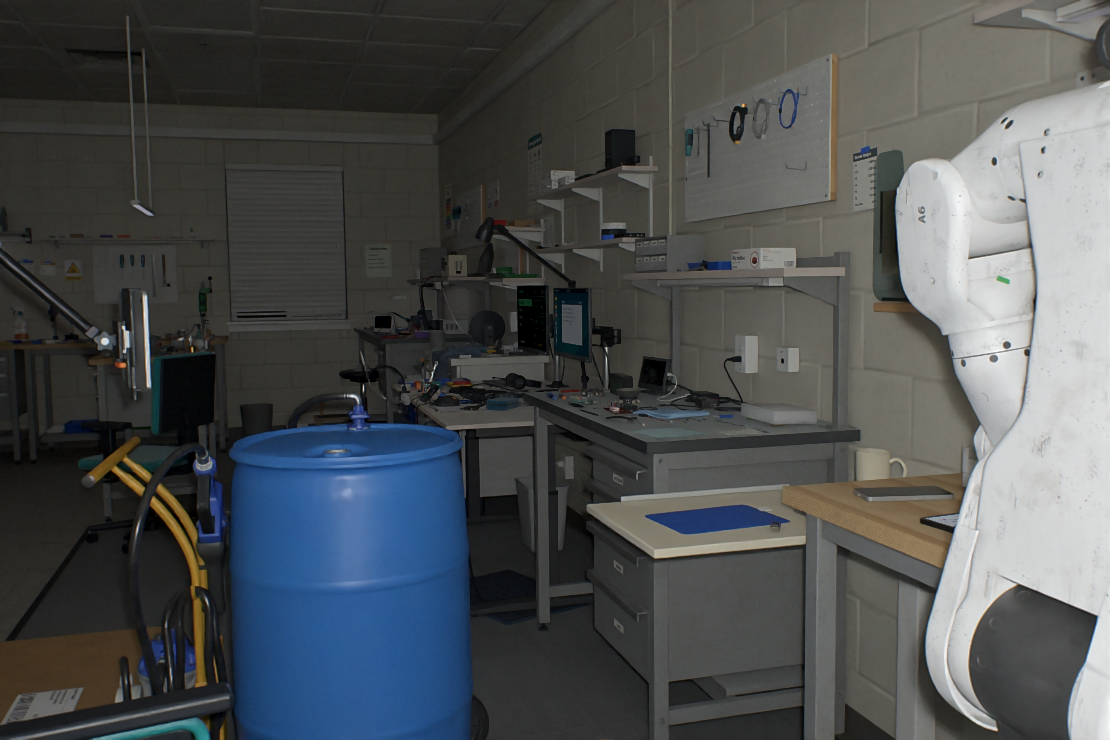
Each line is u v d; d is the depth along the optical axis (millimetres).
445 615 2101
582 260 4771
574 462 5012
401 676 2025
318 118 8166
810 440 2538
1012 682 809
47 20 5347
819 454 2592
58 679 2735
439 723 2093
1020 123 886
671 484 2515
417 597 2038
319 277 8303
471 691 2230
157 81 6952
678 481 2520
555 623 3654
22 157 7573
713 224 3377
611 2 4229
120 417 5353
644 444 2424
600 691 3040
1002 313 992
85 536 4883
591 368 4696
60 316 7734
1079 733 725
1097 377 771
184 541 2077
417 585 2037
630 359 4191
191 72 6724
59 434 7386
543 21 5281
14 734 1219
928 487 1710
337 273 8328
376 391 8477
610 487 2782
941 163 973
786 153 2845
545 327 4554
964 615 881
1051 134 843
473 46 6039
